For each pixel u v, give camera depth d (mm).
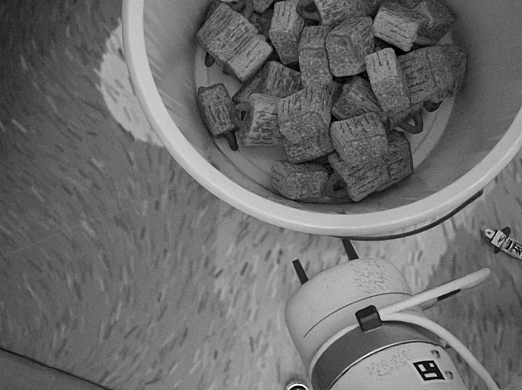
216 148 1149
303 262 1178
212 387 1173
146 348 1174
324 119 1076
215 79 1183
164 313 1176
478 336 1175
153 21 971
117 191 1182
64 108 1186
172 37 1058
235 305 1176
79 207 1181
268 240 1179
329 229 916
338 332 811
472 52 1128
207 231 1180
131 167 1183
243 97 1151
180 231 1180
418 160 1181
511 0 996
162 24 1009
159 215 1181
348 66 1081
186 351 1174
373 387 783
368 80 1130
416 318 806
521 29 978
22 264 1178
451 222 1180
